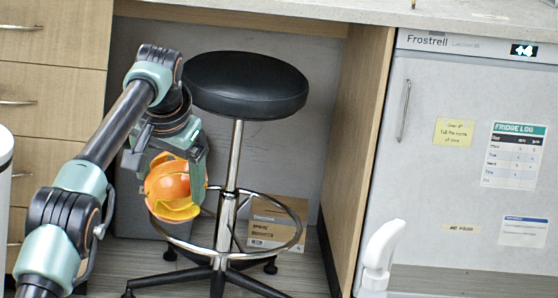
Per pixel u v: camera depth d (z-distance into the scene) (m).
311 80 4.487
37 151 3.818
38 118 3.784
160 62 1.711
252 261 4.236
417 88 3.863
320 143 4.569
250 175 4.588
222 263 4.099
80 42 3.718
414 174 3.957
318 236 4.596
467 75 3.863
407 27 3.761
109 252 4.324
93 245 1.474
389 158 3.932
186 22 4.379
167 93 1.745
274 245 4.475
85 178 1.497
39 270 1.430
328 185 4.496
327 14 3.727
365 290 1.972
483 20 3.784
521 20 3.829
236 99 3.773
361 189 3.962
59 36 3.706
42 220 1.457
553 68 3.878
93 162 1.514
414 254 4.049
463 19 3.770
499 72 3.868
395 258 4.048
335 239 4.286
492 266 4.087
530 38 3.804
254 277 4.312
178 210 1.944
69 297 4.059
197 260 4.191
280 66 3.976
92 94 3.774
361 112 4.063
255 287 4.101
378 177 3.950
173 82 1.722
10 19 3.677
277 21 4.373
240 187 4.600
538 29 3.797
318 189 4.628
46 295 1.433
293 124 4.537
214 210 4.621
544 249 4.081
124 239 4.410
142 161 1.747
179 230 4.427
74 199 1.467
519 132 3.939
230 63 3.940
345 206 4.173
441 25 3.767
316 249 4.527
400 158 3.935
